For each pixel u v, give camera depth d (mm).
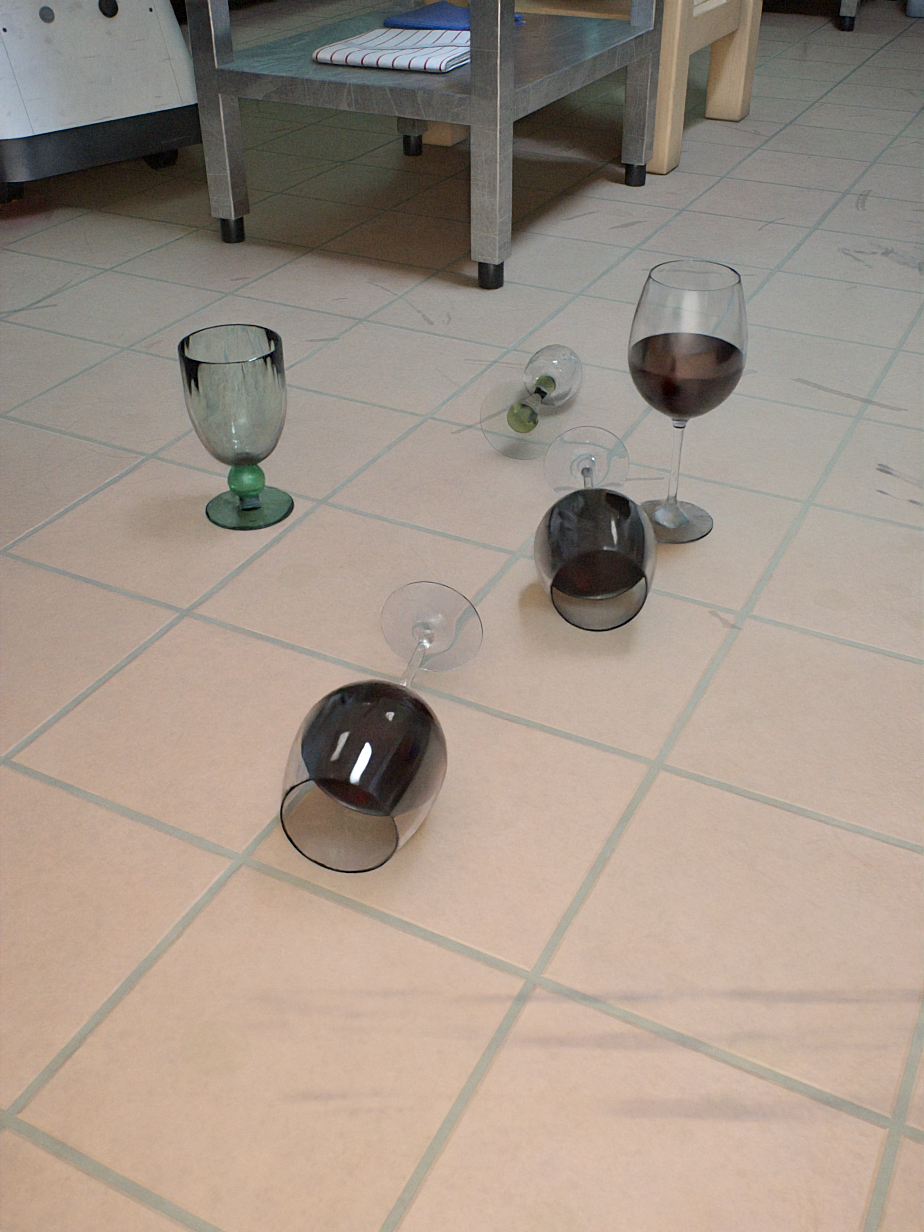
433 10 1879
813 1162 598
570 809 800
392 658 935
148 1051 651
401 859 764
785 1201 582
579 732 863
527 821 791
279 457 1205
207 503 1131
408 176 2019
